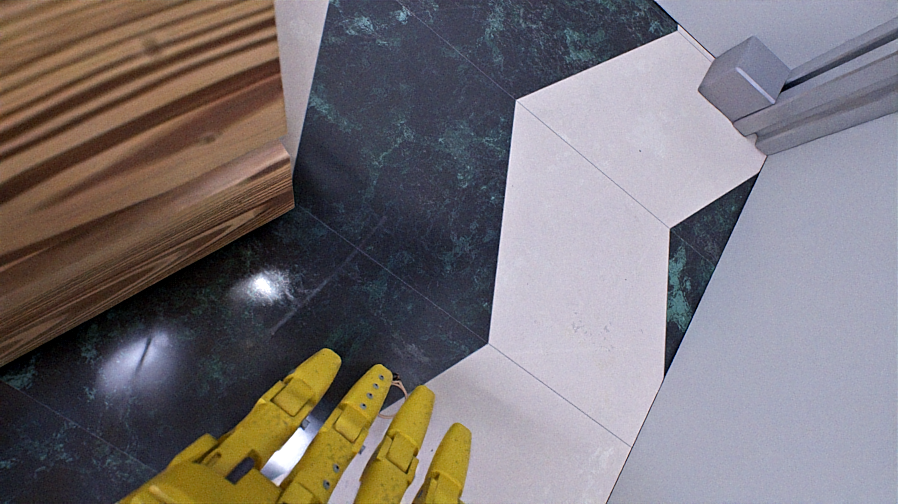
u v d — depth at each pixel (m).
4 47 0.061
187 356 0.230
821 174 0.306
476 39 0.306
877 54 0.272
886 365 0.203
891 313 0.215
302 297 0.250
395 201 0.273
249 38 0.089
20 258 0.118
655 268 0.320
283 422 0.136
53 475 0.208
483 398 0.271
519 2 0.321
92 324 0.221
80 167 0.096
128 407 0.220
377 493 0.135
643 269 0.317
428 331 0.267
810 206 0.297
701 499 0.234
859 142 0.296
